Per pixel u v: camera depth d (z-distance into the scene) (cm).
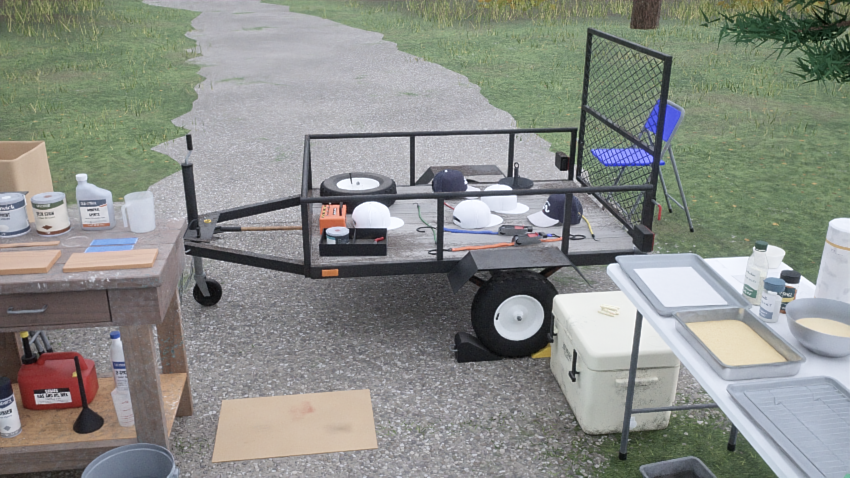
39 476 270.3
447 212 398.9
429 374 333.5
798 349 207.4
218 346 355.3
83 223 264.2
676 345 211.0
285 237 480.9
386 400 315.0
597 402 286.3
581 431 295.8
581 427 296.2
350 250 343.6
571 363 302.3
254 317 382.1
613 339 289.5
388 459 279.8
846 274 216.1
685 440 290.8
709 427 298.4
